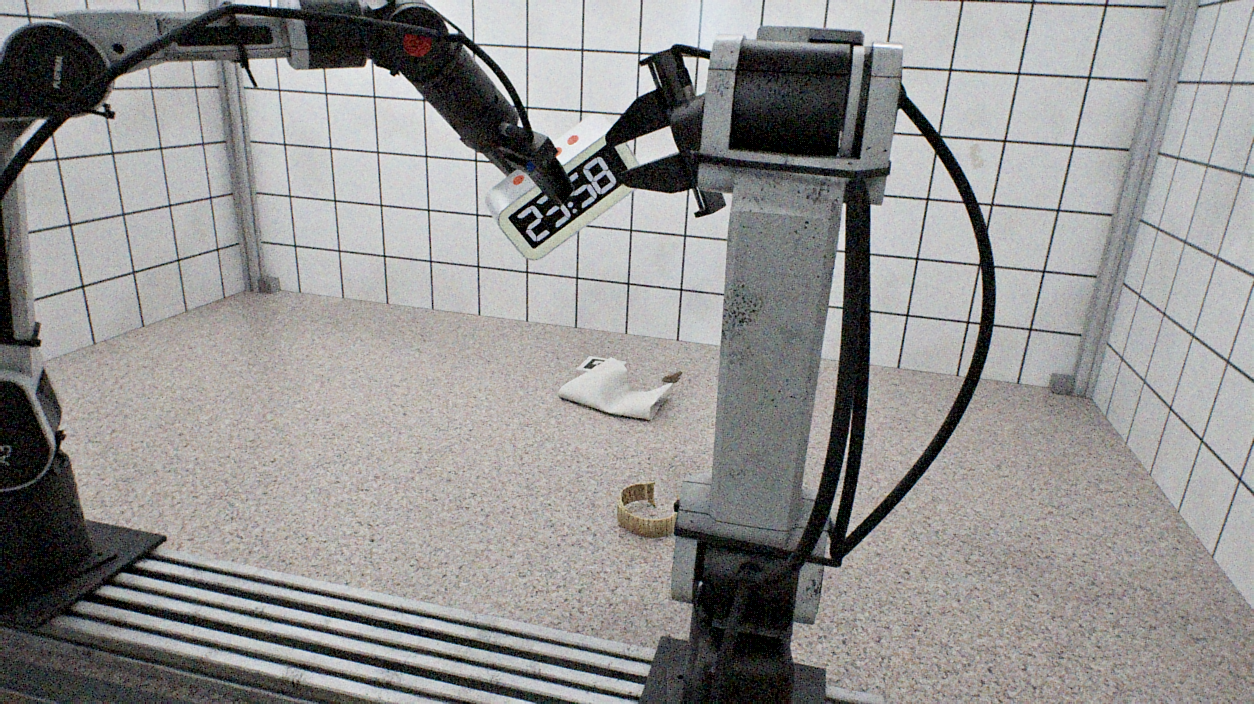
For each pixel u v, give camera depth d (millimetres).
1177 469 950
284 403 1086
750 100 384
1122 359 1161
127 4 1233
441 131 1396
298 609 659
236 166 1487
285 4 617
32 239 1134
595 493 904
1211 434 882
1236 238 885
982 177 1220
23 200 592
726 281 396
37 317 1156
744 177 385
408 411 1083
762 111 385
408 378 1192
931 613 733
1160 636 720
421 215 1458
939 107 1202
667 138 1310
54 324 1184
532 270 1443
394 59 662
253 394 1108
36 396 607
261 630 621
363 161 1449
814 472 980
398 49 658
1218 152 953
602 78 1303
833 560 464
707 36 1244
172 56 590
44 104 543
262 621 630
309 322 1409
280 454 950
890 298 1312
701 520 487
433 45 670
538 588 737
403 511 847
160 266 1360
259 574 685
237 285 1546
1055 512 920
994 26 1151
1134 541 869
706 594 500
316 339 1329
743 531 478
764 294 391
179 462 920
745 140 397
